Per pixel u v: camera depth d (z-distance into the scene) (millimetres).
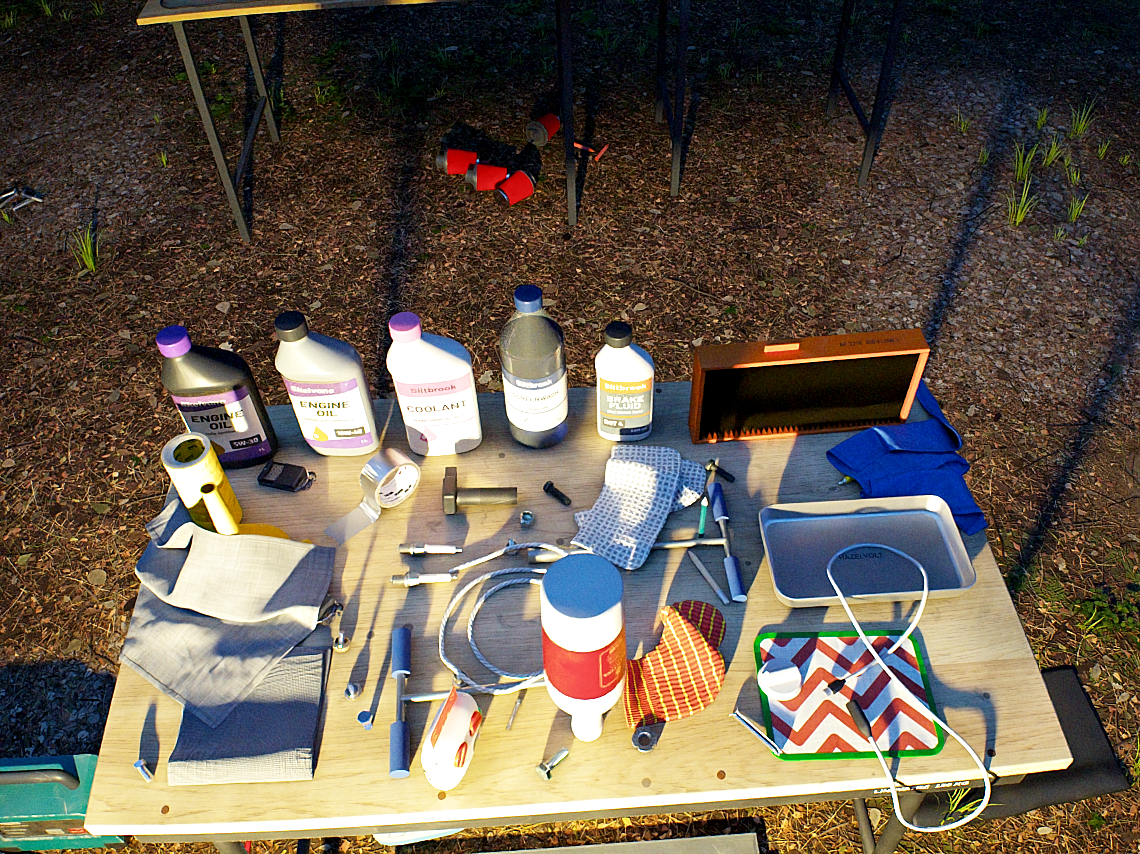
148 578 1175
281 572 1168
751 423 1308
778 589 1123
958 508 1225
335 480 1288
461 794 1003
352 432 1277
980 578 1172
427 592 1168
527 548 1209
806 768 1017
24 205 3159
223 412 1220
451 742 956
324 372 1190
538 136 3282
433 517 1244
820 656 1102
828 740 1035
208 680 1083
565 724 1053
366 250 2951
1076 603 2080
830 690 1064
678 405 1373
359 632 1133
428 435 1278
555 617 824
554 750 1034
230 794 1004
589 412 1366
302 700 1071
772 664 1086
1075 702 1918
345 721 1059
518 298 1154
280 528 1236
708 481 1278
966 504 1222
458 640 1124
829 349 1230
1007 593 1157
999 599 1152
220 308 2776
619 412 1280
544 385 1222
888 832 1370
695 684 1077
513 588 1170
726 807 1047
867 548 1190
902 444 1288
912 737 1036
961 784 1048
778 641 1115
